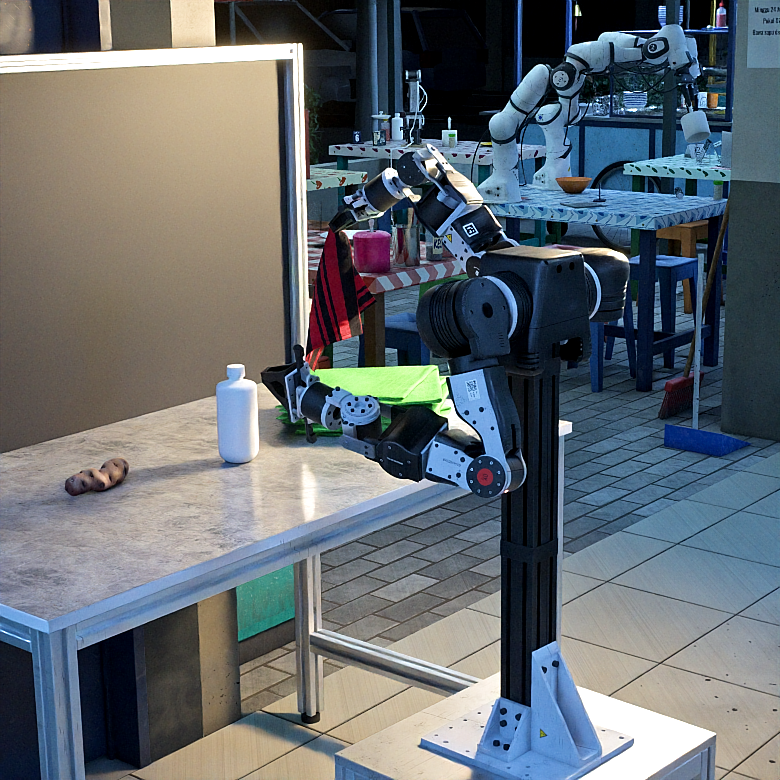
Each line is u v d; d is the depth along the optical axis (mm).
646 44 6498
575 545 4729
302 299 3373
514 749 2363
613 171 10049
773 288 5694
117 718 3393
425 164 2576
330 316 2716
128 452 2847
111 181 2957
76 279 2927
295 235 3337
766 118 5583
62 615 2091
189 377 3189
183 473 2715
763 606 4234
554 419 2307
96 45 3016
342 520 2516
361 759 2395
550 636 2391
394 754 2409
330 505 2531
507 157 6779
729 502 5108
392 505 2628
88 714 3362
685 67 6478
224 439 2750
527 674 2372
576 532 4845
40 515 2501
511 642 2382
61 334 2918
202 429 2995
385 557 4651
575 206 6629
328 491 2604
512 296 2168
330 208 10453
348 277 2731
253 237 3273
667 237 8204
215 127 3144
